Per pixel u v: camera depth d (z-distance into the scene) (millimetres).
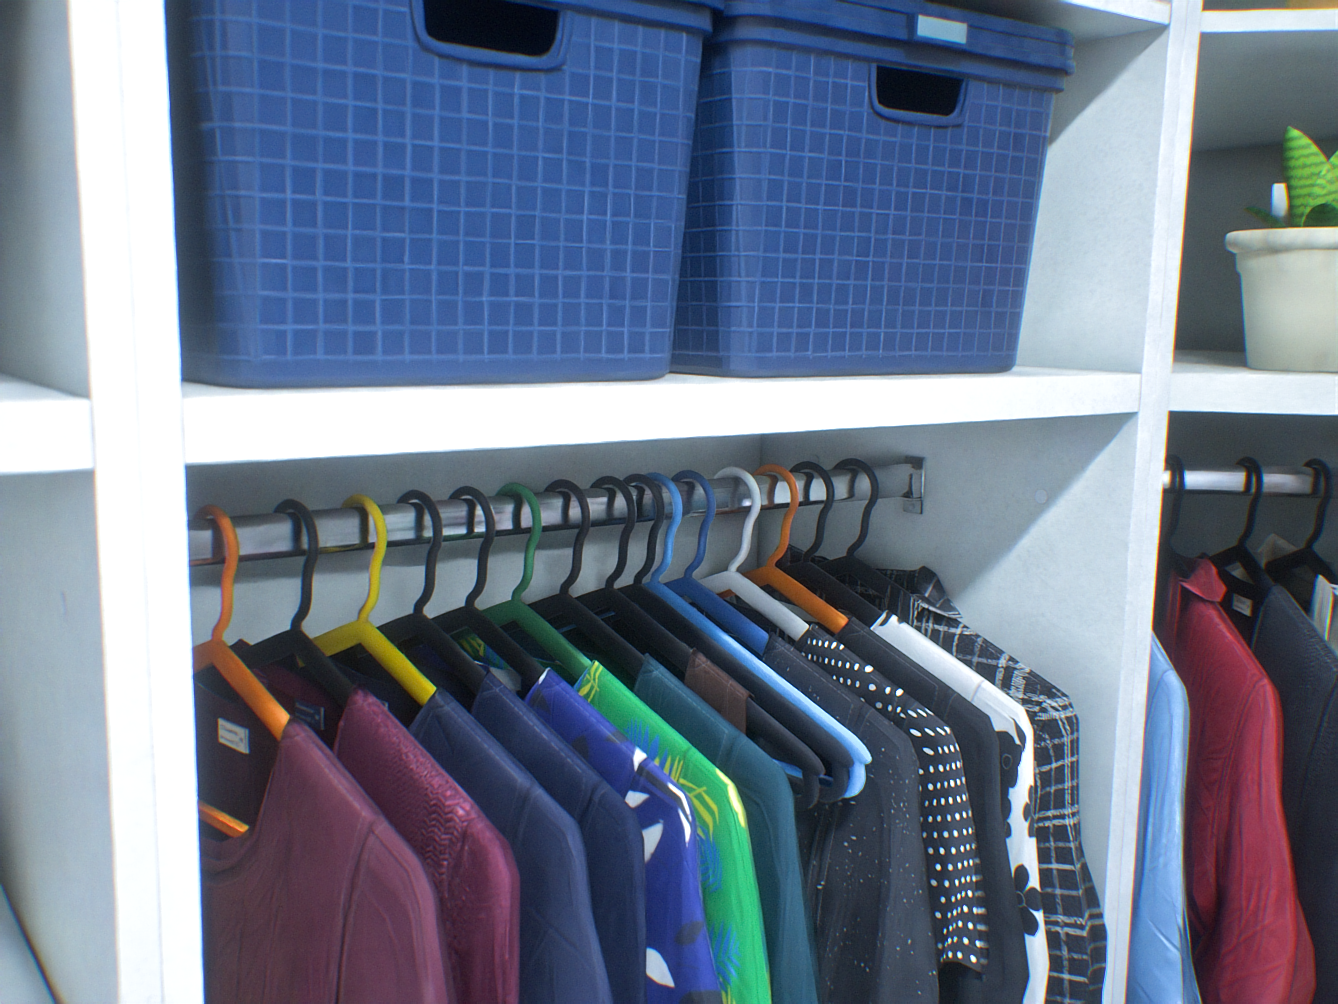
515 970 720
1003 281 906
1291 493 1225
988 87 861
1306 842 1111
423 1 776
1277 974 1023
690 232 808
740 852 807
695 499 1012
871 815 915
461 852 728
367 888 705
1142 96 952
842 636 1026
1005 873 956
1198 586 1171
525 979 771
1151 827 1097
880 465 1137
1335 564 1216
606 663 949
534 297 694
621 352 734
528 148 675
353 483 1085
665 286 744
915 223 848
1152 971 1089
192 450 570
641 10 695
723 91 764
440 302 662
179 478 567
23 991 729
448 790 740
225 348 614
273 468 1043
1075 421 1020
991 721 951
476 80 650
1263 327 1044
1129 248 970
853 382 797
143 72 537
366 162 624
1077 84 996
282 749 753
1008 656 1034
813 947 844
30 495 678
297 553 830
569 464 1207
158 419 559
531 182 680
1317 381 978
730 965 809
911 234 847
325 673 816
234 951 803
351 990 722
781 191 780
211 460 575
